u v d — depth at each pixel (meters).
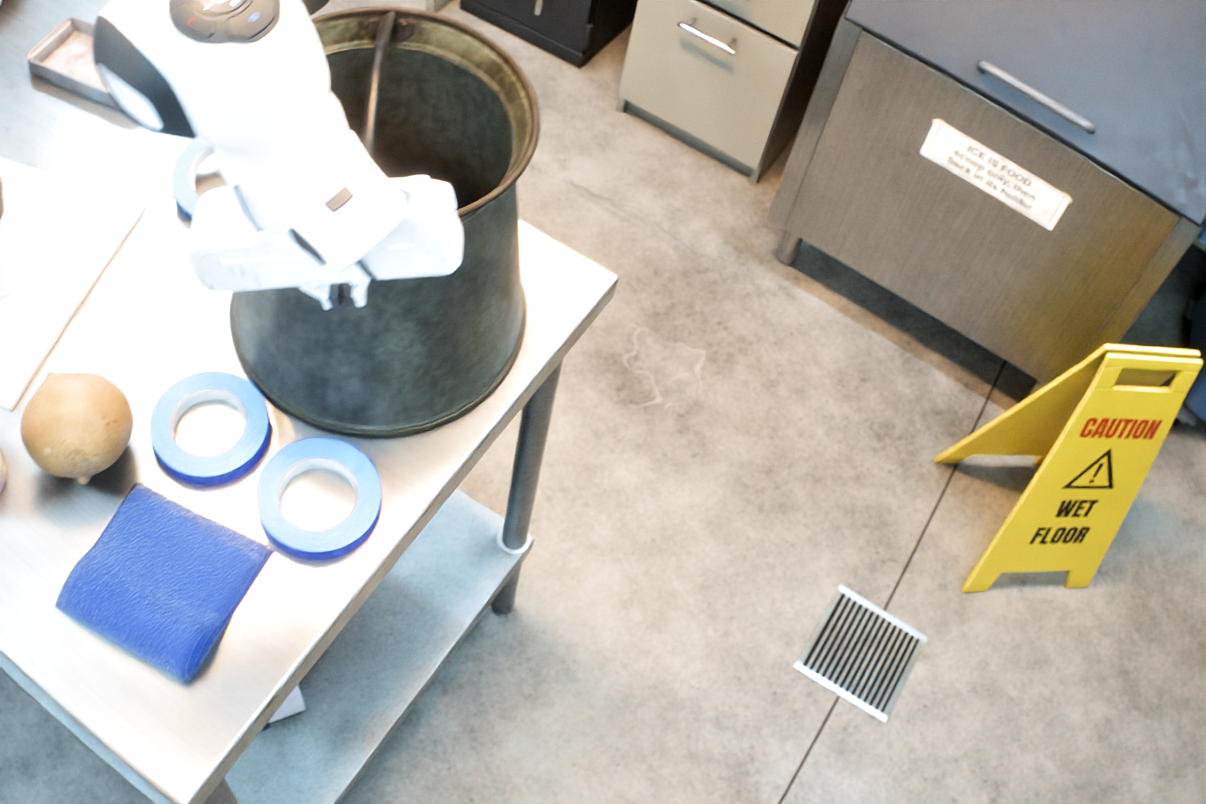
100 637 1.004
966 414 2.462
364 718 1.649
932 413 2.448
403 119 1.216
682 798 1.911
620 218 2.610
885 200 2.258
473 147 1.212
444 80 1.146
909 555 2.245
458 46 1.106
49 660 0.981
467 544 1.833
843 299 2.584
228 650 1.022
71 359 1.161
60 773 1.741
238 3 0.608
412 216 0.781
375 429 1.159
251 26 0.608
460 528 1.846
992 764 2.022
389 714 1.659
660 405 2.348
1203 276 2.817
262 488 1.099
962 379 2.514
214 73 0.614
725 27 2.431
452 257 0.823
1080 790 2.013
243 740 0.987
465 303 1.086
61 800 1.716
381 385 1.116
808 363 2.467
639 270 2.534
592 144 2.728
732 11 2.391
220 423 1.151
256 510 1.105
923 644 2.136
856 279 2.624
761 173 2.725
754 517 2.239
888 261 2.363
